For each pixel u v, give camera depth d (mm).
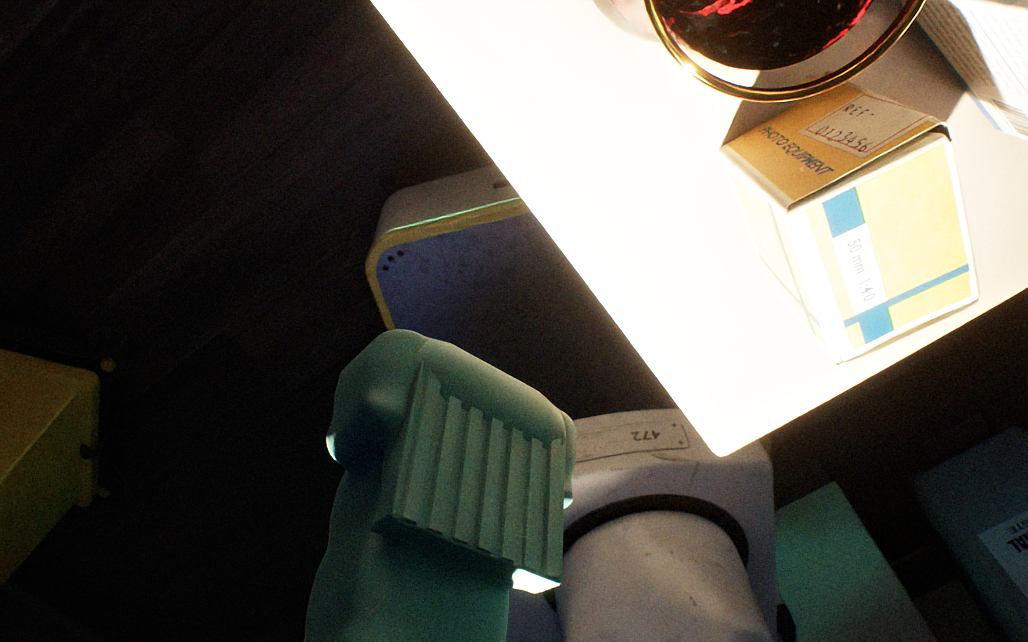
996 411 1391
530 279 905
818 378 287
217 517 1497
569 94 224
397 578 117
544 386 995
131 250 1164
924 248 191
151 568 1578
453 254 883
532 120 228
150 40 992
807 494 1422
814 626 1168
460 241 874
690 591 549
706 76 135
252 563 1577
